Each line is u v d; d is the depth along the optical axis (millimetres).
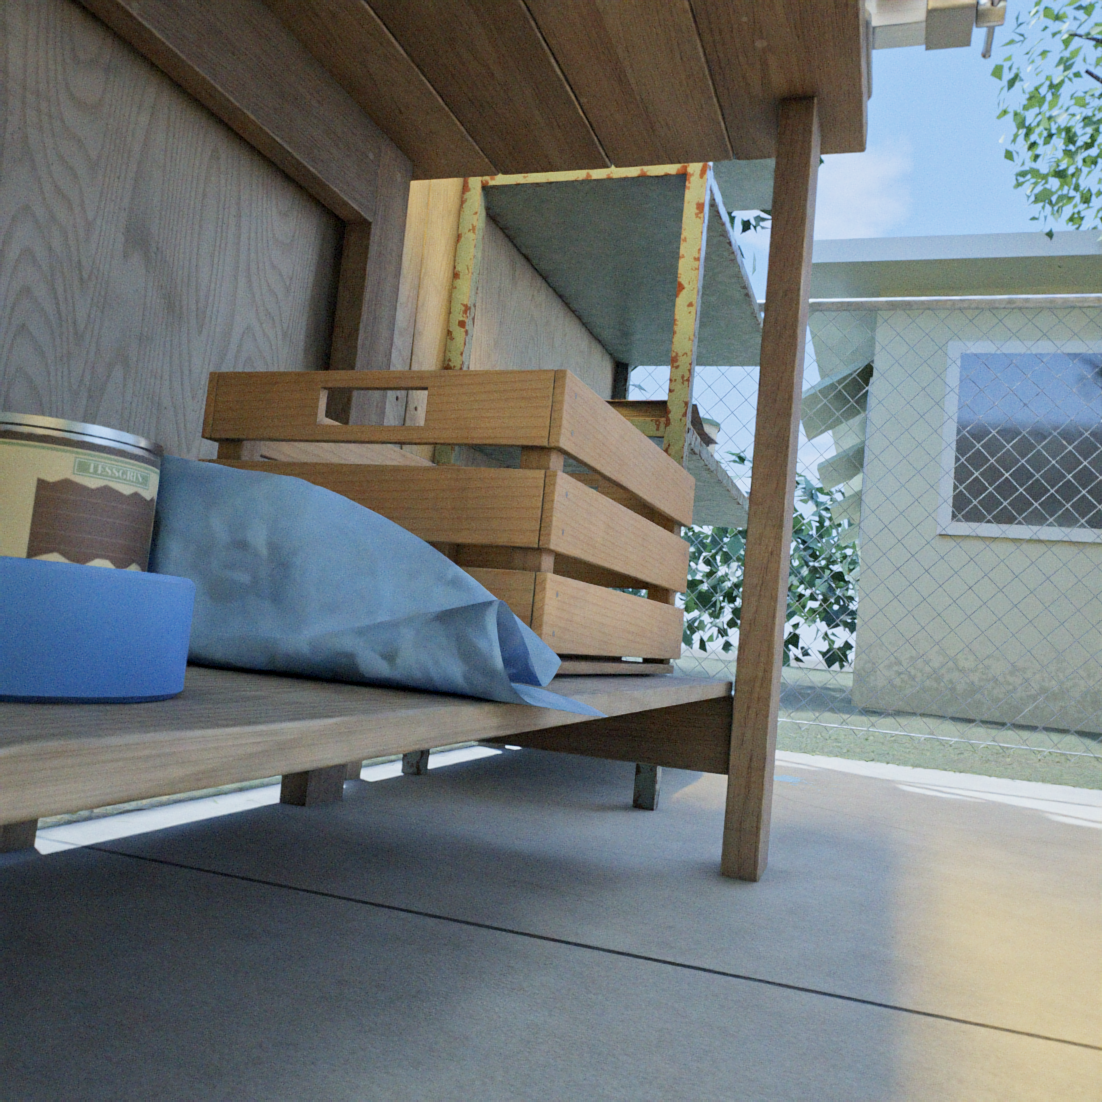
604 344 2344
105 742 202
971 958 801
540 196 1586
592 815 1289
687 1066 541
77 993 561
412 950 690
